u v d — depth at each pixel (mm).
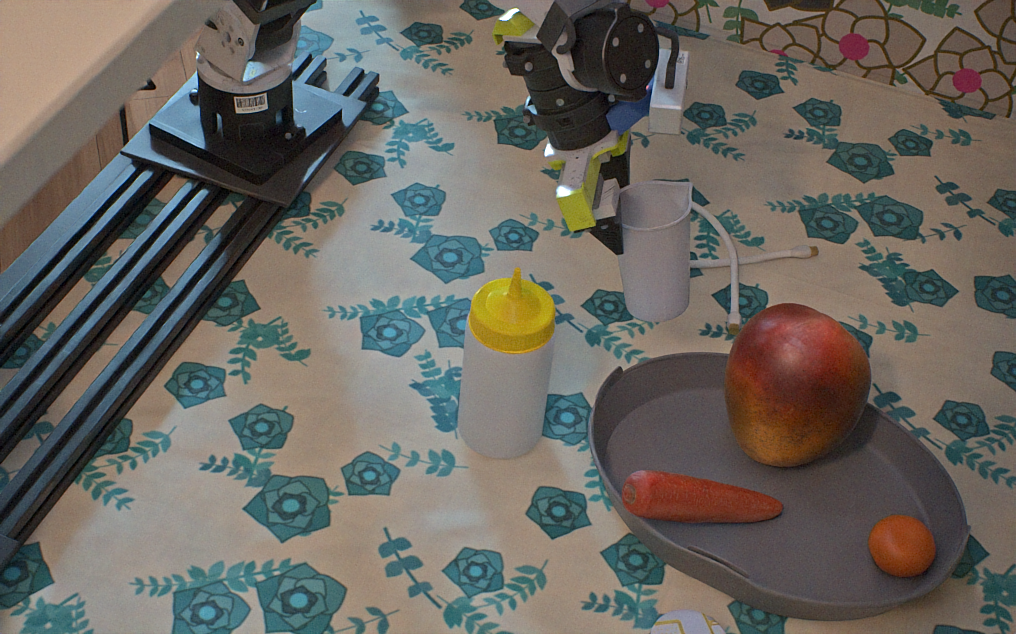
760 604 1222
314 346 1406
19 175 301
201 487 1278
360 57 1740
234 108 1502
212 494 1274
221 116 1513
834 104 1747
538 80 1178
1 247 2696
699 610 1229
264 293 1451
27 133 301
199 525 1250
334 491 1287
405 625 1197
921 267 1554
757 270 1531
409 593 1218
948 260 1566
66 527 1238
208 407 1343
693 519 1244
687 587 1244
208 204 1518
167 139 1540
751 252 1550
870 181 1650
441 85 1714
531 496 1300
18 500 1223
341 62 1730
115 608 1187
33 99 307
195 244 1493
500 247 1525
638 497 1217
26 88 310
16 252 2690
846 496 1325
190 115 1555
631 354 1432
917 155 1690
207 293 1412
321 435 1330
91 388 1307
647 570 1253
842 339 1262
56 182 2833
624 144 1217
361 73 1668
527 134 1661
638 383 1373
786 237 1571
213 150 1518
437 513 1278
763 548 1277
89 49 321
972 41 1711
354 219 1538
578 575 1244
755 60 1799
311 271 1478
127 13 331
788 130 1704
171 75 3098
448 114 1676
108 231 1465
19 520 1203
